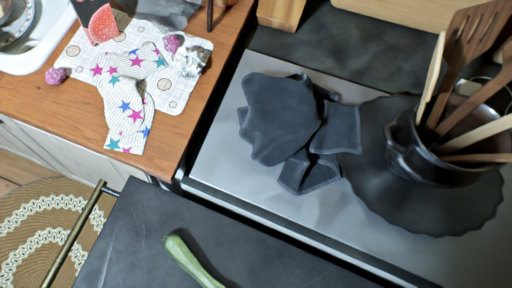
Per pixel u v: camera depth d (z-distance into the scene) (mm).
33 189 1581
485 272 654
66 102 751
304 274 684
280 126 688
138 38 817
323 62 868
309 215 695
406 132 620
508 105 809
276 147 699
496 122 597
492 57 846
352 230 683
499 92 823
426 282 664
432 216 667
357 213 696
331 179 722
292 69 839
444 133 663
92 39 788
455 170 576
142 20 839
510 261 662
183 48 738
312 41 896
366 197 683
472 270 655
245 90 740
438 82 837
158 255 703
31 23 1027
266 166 727
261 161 723
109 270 694
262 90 722
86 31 761
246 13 844
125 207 743
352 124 741
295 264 691
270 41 899
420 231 655
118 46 808
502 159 563
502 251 668
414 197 681
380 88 834
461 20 527
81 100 753
